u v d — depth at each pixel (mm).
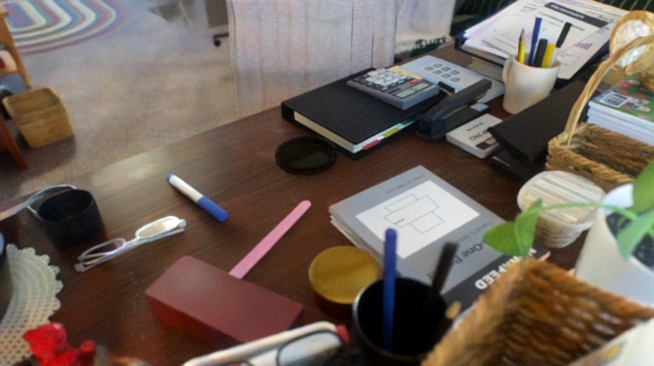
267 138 768
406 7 2006
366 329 410
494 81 919
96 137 2191
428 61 1011
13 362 431
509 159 683
